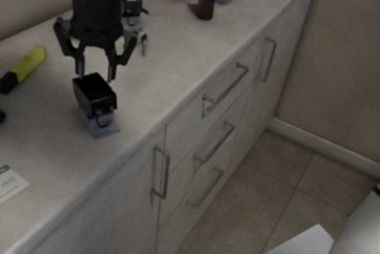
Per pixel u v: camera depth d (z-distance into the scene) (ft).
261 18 3.908
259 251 5.361
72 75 2.893
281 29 4.752
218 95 3.713
